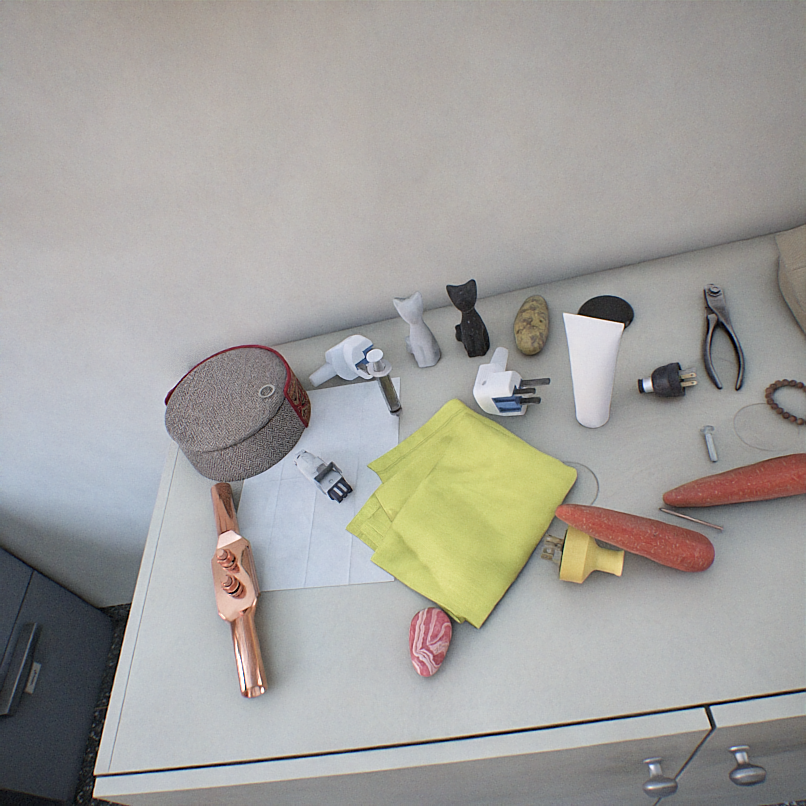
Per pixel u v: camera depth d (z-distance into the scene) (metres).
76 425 1.066
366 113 0.685
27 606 1.397
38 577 1.449
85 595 1.591
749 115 0.707
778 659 0.508
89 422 1.062
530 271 0.868
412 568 0.639
